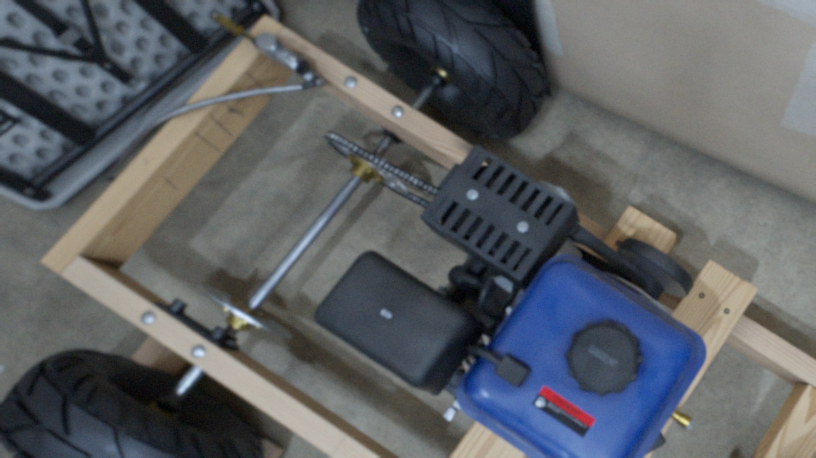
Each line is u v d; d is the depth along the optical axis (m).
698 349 0.772
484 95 1.230
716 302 1.083
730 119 1.309
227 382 1.090
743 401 1.379
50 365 1.078
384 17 1.185
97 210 1.148
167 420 1.081
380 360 0.712
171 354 1.354
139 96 1.421
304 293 1.420
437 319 0.716
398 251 1.440
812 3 0.938
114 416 1.033
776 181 1.457
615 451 0.701
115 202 1.151
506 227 0.782
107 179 1.390
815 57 1.036
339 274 1.429
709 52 1.144
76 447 1.017
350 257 1.437
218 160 1.479
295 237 1.445
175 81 1.447
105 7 1.316
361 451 1.069
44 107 1.309
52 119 1.330
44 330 1.401
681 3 1.062
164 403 1.180
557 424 0.703
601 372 0.696
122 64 1.385
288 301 1.416
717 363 1.395
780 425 1.088
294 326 1.405
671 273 0.930
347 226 1.451
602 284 0.741
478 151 0.801
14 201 1.457
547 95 1.517
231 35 1.469
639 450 0.748
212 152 1.243
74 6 1.274
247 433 1.257
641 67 1.284
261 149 1.485
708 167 1.485
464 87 1.226
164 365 1.349
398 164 1.481
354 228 1.450
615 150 1.492
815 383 1.096
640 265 0.953
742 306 1.082
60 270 1.126
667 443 1.361
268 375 1.133
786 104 1.181
